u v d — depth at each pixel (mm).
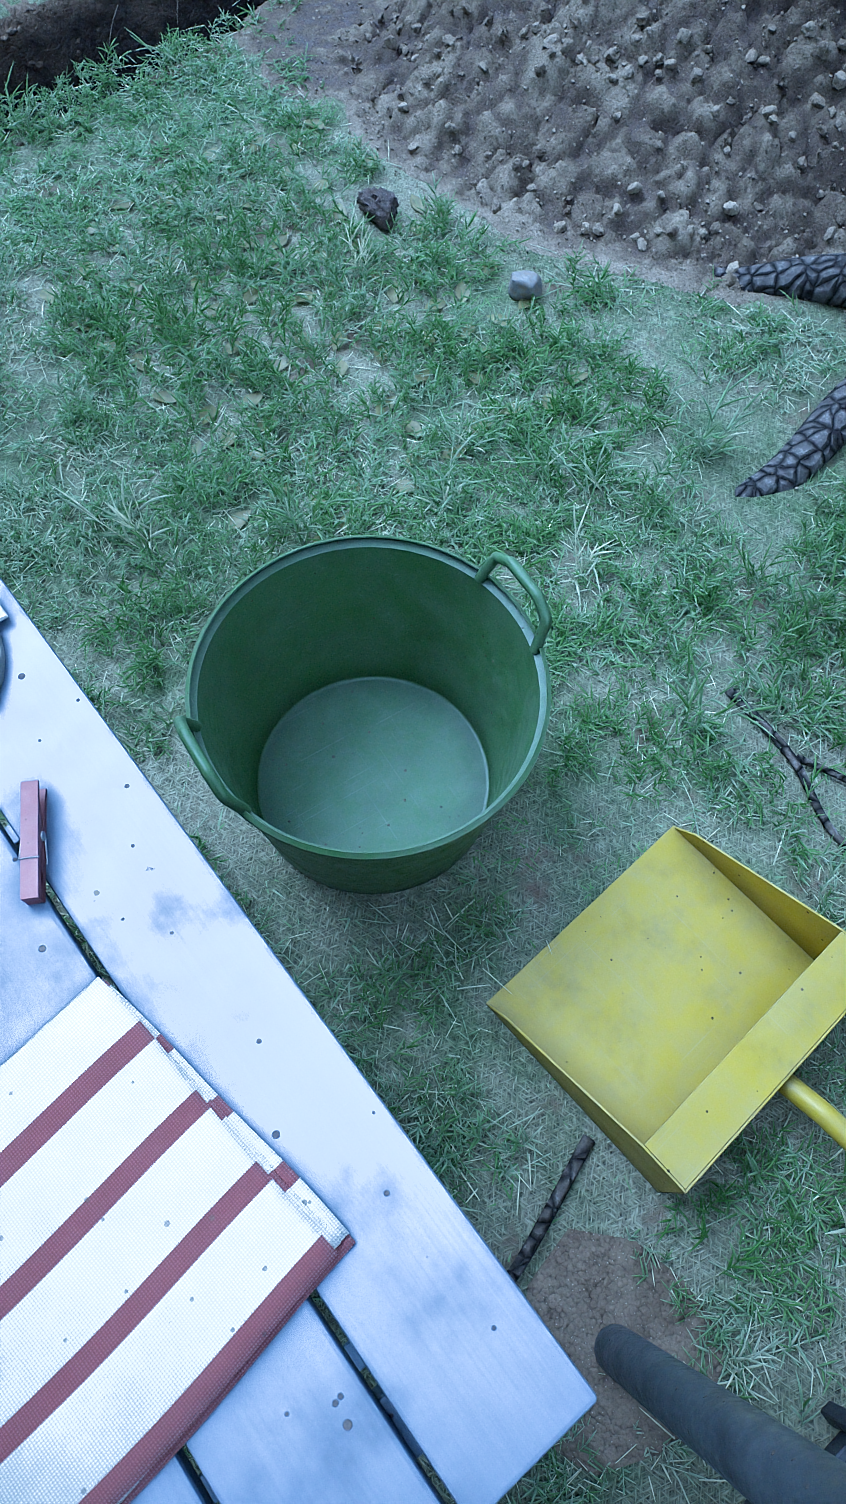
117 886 570
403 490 1444
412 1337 481
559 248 1683
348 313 1600
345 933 1184
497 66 1722
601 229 1686
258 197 1694
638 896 1211
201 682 1039
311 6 1947
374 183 1740
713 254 1679
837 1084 1129
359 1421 466
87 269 1626
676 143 1655
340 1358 477
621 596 1396
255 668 1173
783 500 1476
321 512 1379
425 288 1597
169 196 1697
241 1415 466
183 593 1349
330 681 1312
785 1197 1042
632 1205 1070
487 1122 1100
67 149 1753
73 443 1469
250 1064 532
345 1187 508
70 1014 534
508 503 1457
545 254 1679
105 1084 518
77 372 1498
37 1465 449
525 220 1691
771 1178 1085
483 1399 472
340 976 1162
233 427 1474
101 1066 521
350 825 1237
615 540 1436
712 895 1215
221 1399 467
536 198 1714
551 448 1406
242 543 1395
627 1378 860
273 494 1438
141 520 1380
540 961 1174
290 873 1212
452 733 1294
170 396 1518
